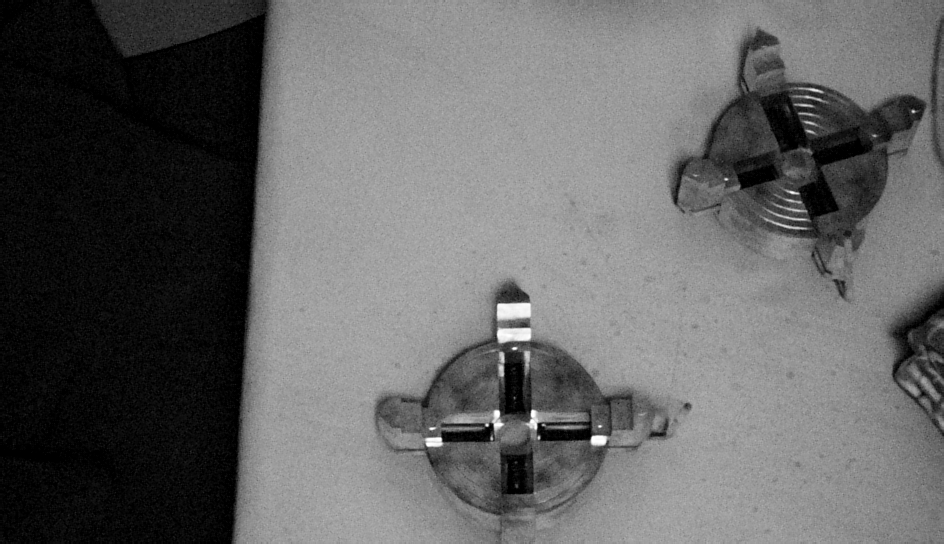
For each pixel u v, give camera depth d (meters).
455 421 0.695
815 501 0.698
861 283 0.732
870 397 0.714
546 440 0.696
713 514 0.696
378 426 0.710
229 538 0.986
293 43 0.774
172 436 1.009
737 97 0.763
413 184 0.749
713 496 0.699
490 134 0.757
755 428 0.709
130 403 1.014
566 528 0.695
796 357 0.720
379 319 0.727
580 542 0.692
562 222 0.742
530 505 0.671
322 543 0.693
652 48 0.772
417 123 0.759
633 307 0.728
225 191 0.979
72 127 0.935
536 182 0.749
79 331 0.951
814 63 0.769
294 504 0.699
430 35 0.775
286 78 0.768
